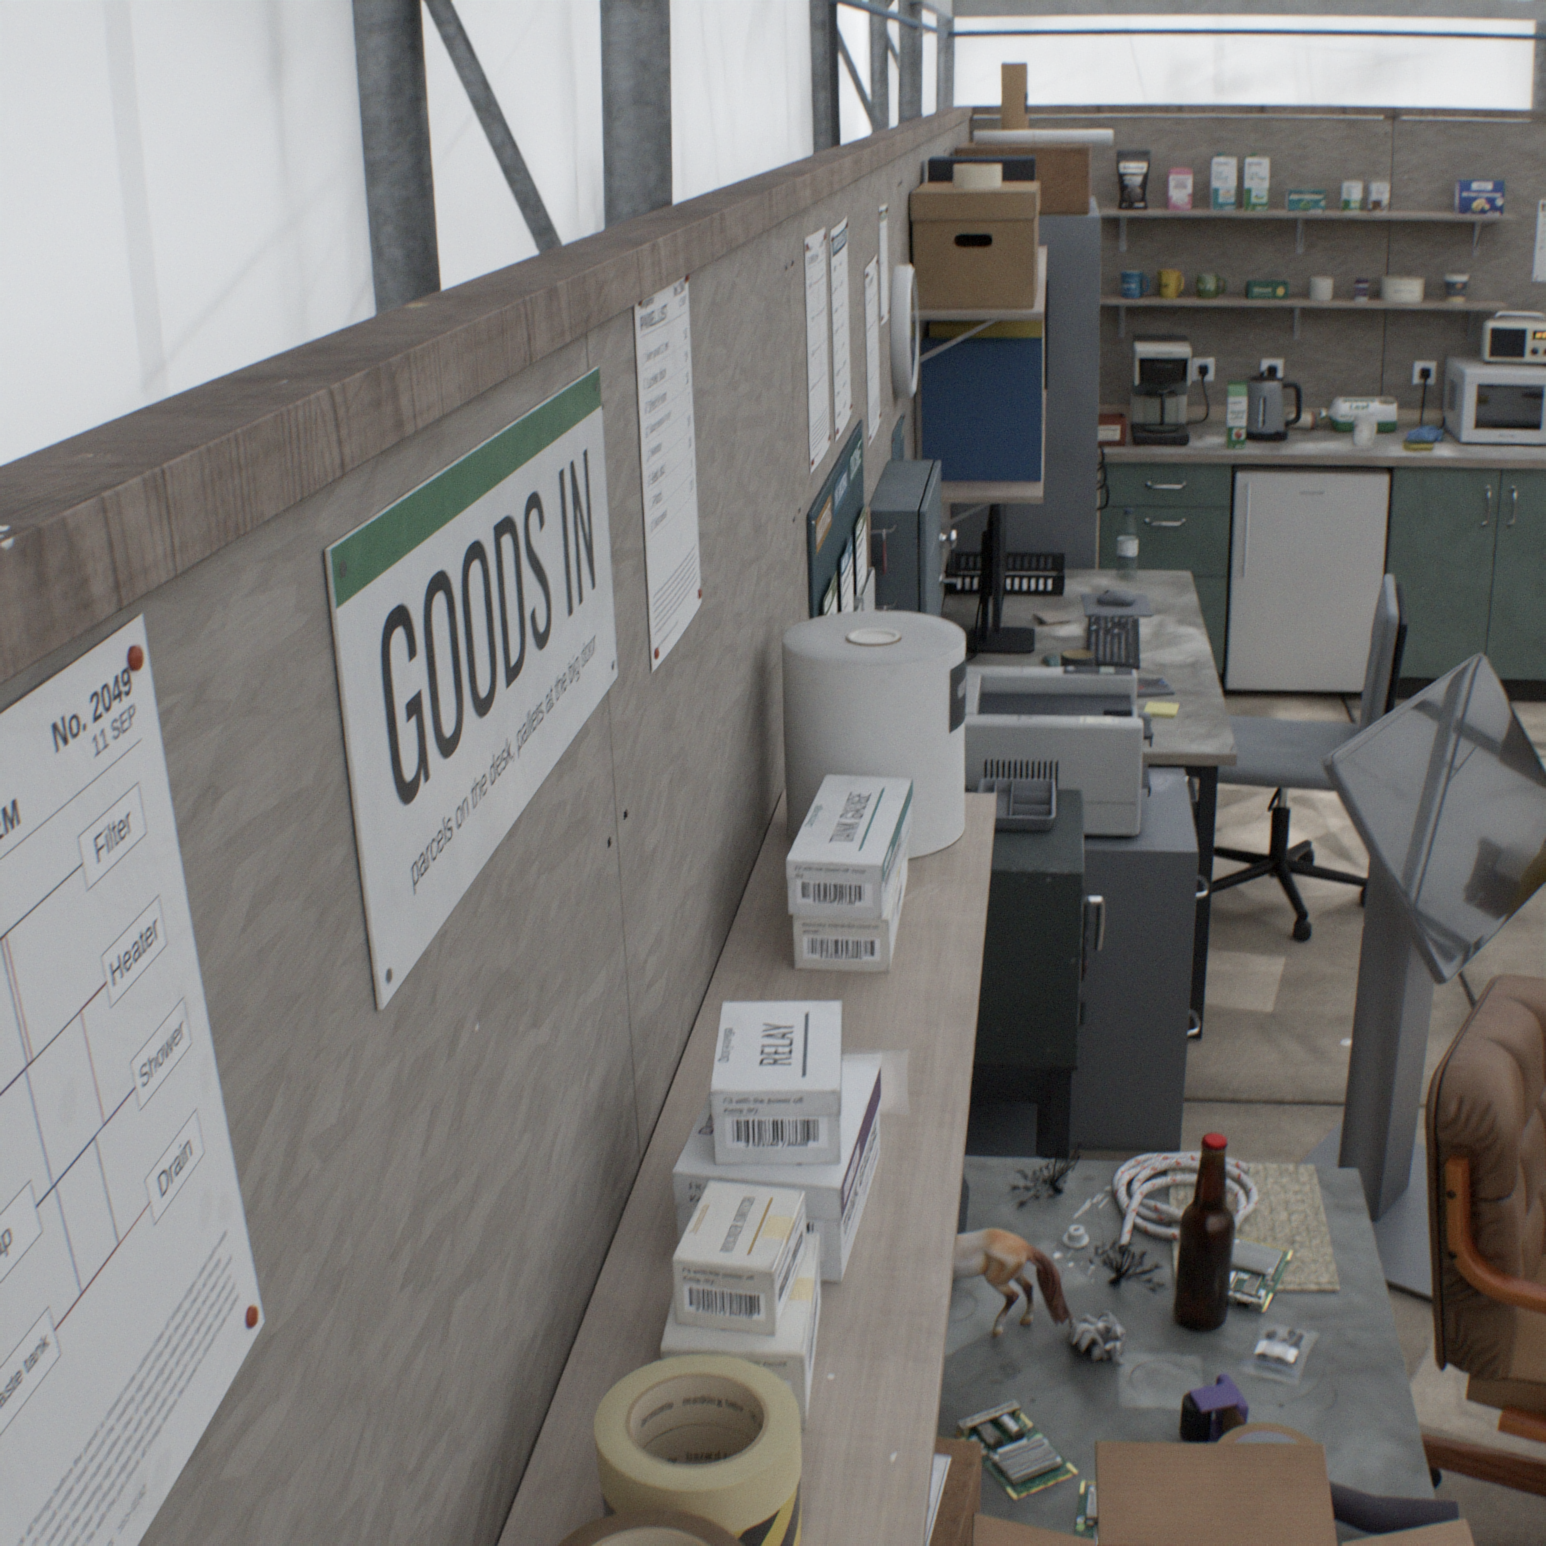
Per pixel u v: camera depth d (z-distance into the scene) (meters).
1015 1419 1.890
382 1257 0.872
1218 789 5.942
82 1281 0.580
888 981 1.716
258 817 0.728
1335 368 6.844
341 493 0.807
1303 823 5.655
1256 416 6.584
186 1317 0.656
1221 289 6.809
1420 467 6.360
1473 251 6.612
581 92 2.751
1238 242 6.741
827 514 2.516
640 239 1.384
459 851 0.972
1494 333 6.475
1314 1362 1.951
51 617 0.545
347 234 1.842
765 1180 1.271
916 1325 1.239
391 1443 0.883
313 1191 0.787
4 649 0.519
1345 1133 3.648
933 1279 1.287
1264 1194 2.252
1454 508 6.390
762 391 1.982
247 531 0.684
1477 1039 2.607
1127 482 6.535
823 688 1.923
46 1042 0.560
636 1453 1.005
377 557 0.843
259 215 1.631
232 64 1.557
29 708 0.548
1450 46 6.738
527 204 1.860
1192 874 3.746
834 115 3.361
